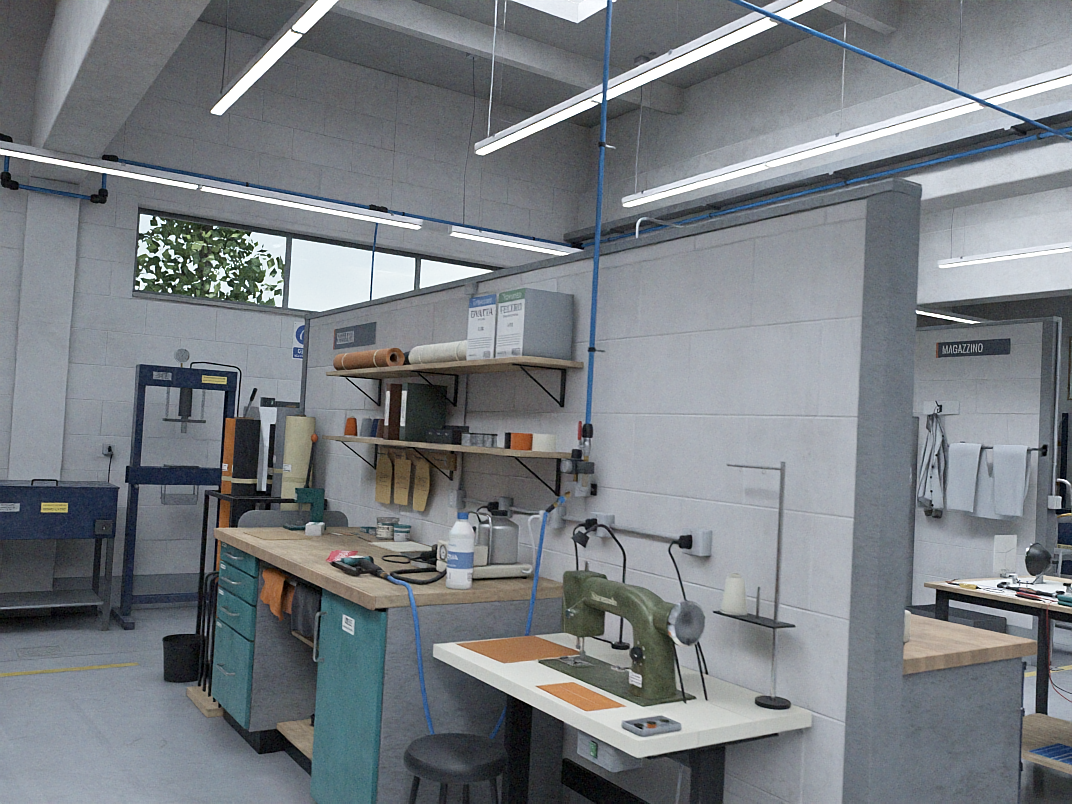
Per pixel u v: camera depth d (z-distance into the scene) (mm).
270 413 6861
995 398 6892
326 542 4113
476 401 3942
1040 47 5281
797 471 2477
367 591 2941
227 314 7206
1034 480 6612
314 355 5633
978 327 7038
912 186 2315
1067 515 8391
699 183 6663
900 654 2292
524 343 3235
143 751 3965
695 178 6697
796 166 6735
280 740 4052
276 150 7414
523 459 3607
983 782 2580
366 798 2898
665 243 2984
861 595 2279
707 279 2811
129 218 6825
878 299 2292
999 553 4432
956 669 2512
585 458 3163
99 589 6716
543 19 6766
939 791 2471
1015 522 6708
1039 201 8966
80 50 4341
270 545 3915
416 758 2558
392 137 7955
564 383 3393
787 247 2555
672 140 8040
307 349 5731
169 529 6976
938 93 5806
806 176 6455
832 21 6558
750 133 7267
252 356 7311
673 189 6898
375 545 4083
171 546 6984
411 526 4386
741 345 2677
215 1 6754
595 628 2671
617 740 2116
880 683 2250
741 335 2679
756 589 2571
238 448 5239
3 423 6390
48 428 6485
